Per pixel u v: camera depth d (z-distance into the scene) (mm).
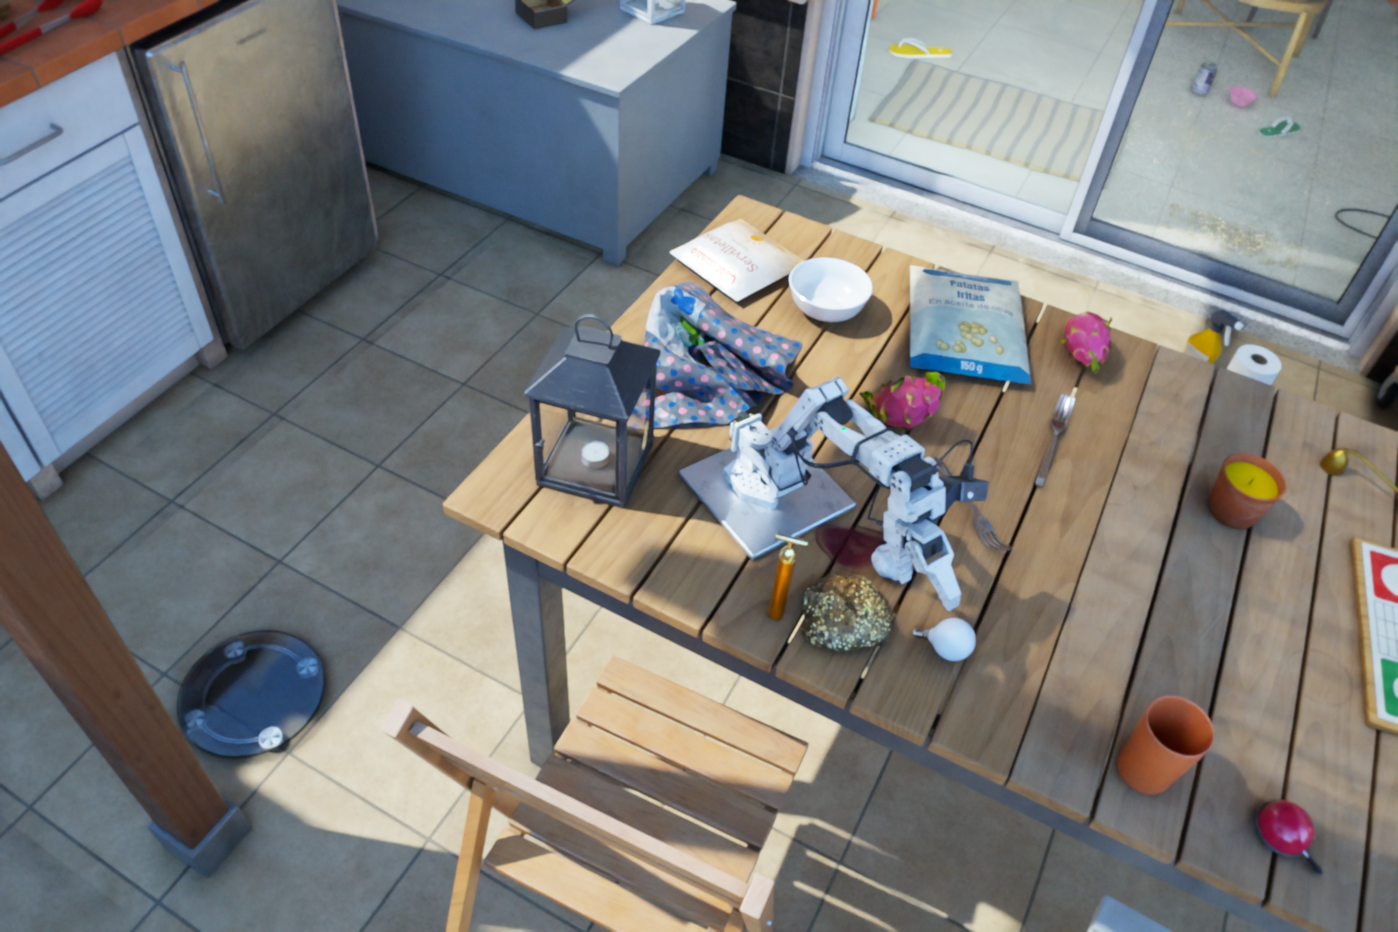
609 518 1407
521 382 2652
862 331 1706
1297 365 2884
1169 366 1693
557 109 2724
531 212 3018
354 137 2667
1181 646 1314
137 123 2141
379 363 2671
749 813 1420
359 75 2996
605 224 2907
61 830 1798
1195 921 1804
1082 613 1342
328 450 2456
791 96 3197
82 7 1980
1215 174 2870
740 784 1449
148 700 1464
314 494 2362
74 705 1382
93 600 1296
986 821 1917
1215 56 2675
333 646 2094
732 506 1419
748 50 3166
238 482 2373
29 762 1880
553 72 2637
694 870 979
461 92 2848
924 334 1654
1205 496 1497
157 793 1562
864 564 1377
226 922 1713
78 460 2390
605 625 2168
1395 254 2754
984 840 1892
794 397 1589
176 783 1596
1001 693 1254
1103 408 1613
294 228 2603
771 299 1749
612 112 2644
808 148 3386
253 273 2536
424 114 2972
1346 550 1441
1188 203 2961
